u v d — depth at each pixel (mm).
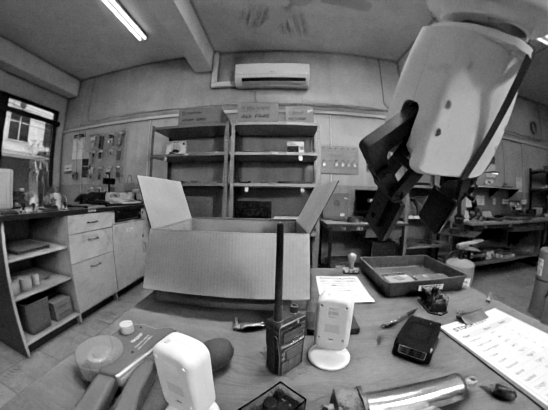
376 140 126
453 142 113
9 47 1382
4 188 943
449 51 86
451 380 184
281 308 291
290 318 300
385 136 123
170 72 2643
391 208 158
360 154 2569
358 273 739
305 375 282
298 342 302
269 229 790
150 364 241
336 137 2577
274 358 287
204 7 1741
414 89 114
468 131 108
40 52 1752
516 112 2418
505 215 2478
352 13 1776
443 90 96
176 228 652
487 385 181
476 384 191
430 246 2146
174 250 477
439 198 178
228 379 270
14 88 1721
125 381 208
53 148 2593
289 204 2618
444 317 390
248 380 271
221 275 460
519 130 2424
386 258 774
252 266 467
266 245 482
